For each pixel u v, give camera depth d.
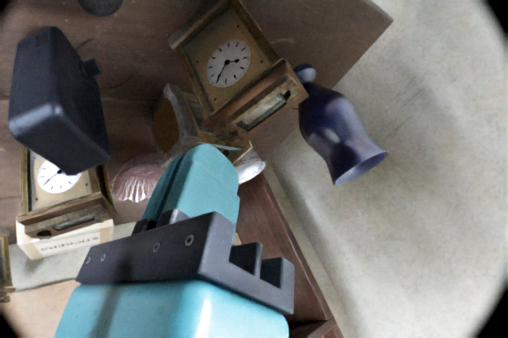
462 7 0.452
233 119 0.189
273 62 0.182
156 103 0.311
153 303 0.069
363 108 0.669
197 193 0.120
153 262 0.082
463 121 0.487
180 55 0.233
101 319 0.080
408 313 0.601
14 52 0.184
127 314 0.073
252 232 0.666
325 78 0.420
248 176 0.509
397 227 0.620
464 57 0.469
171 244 0.082
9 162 0.281
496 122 0.436
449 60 0.494
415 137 0.571
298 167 0.871
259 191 0.628
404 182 0.600
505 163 0.428
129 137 0.346
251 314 0.076
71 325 0.091
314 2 0.276
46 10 0.172
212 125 0.201
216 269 0.071
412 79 0.562
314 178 0.821
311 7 0.281
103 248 0.115
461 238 0.503
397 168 0.611
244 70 0.202
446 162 0.521
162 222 0.105
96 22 0.200
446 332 0.521
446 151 0.520
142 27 0.223
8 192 0.324
